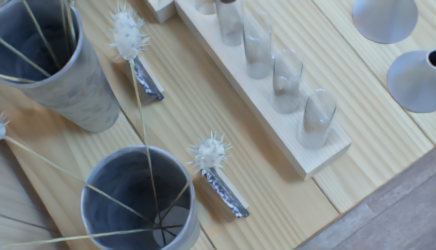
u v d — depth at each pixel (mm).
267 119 568
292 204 582
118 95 628
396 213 1475
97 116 562
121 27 292
